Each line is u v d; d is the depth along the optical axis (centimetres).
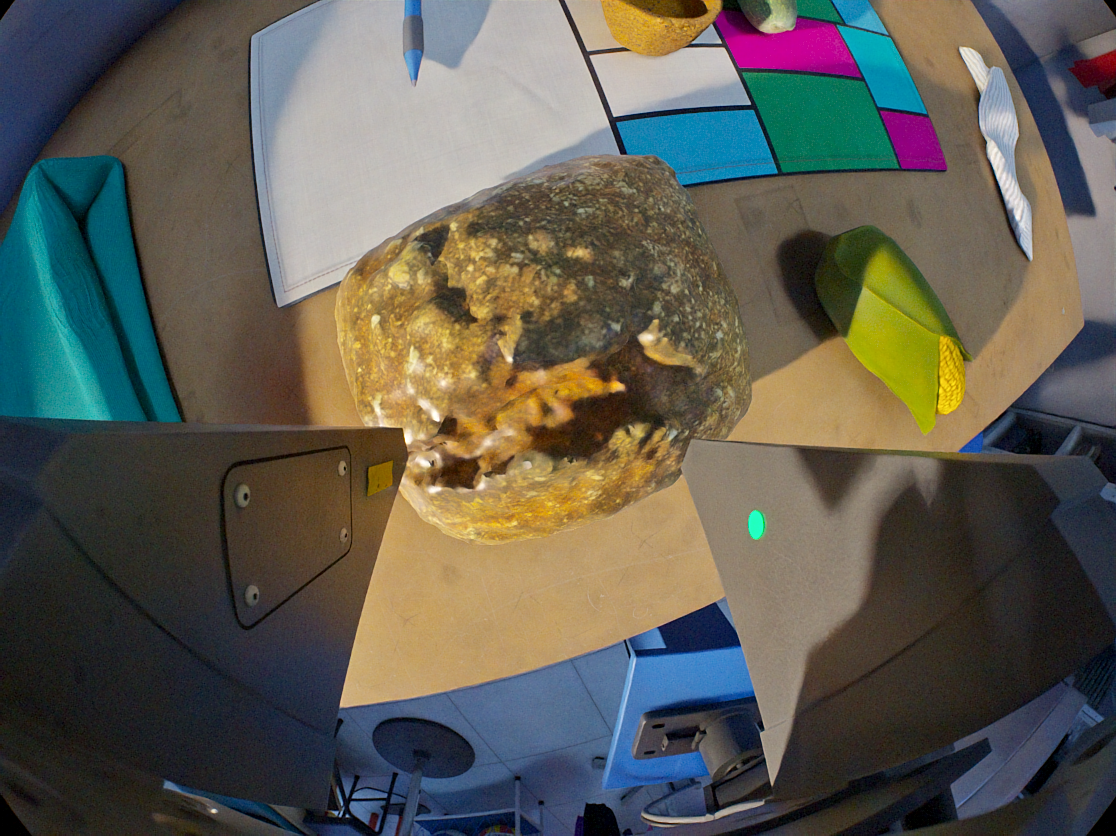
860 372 21.6
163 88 15.2
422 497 14.4
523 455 12.2
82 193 12.8
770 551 6.7
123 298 16.1
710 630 43.9
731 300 14.1
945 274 21.2
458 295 11.8
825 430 22.0
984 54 18.0
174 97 15.6
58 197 10.6
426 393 12.0
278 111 16.8
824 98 18.6
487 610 22.2
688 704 33.0
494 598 22.1
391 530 21.1
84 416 16.5
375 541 8.2
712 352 12.9
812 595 5.3
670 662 31.8
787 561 6.2
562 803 129.7
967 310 21.7
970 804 34.0
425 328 11.7
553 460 11.7
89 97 13.6
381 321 12.6
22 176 13.3
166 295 18.0
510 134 18.2
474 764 122.2
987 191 20.4
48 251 10.8
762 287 20.5
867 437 22.3
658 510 21.9
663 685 32.3
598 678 117.8
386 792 123.6
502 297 11.4
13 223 9.5
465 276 11.6
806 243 20.3
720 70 18.1
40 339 15.1
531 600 22.2
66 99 12.1
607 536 21.9
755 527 7.3
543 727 120.2
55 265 11.3
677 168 19.0
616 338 11.2
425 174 18.2
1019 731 40.3
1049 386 86.3
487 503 13.4
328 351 19.5
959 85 18.8
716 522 9.1
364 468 7.7
